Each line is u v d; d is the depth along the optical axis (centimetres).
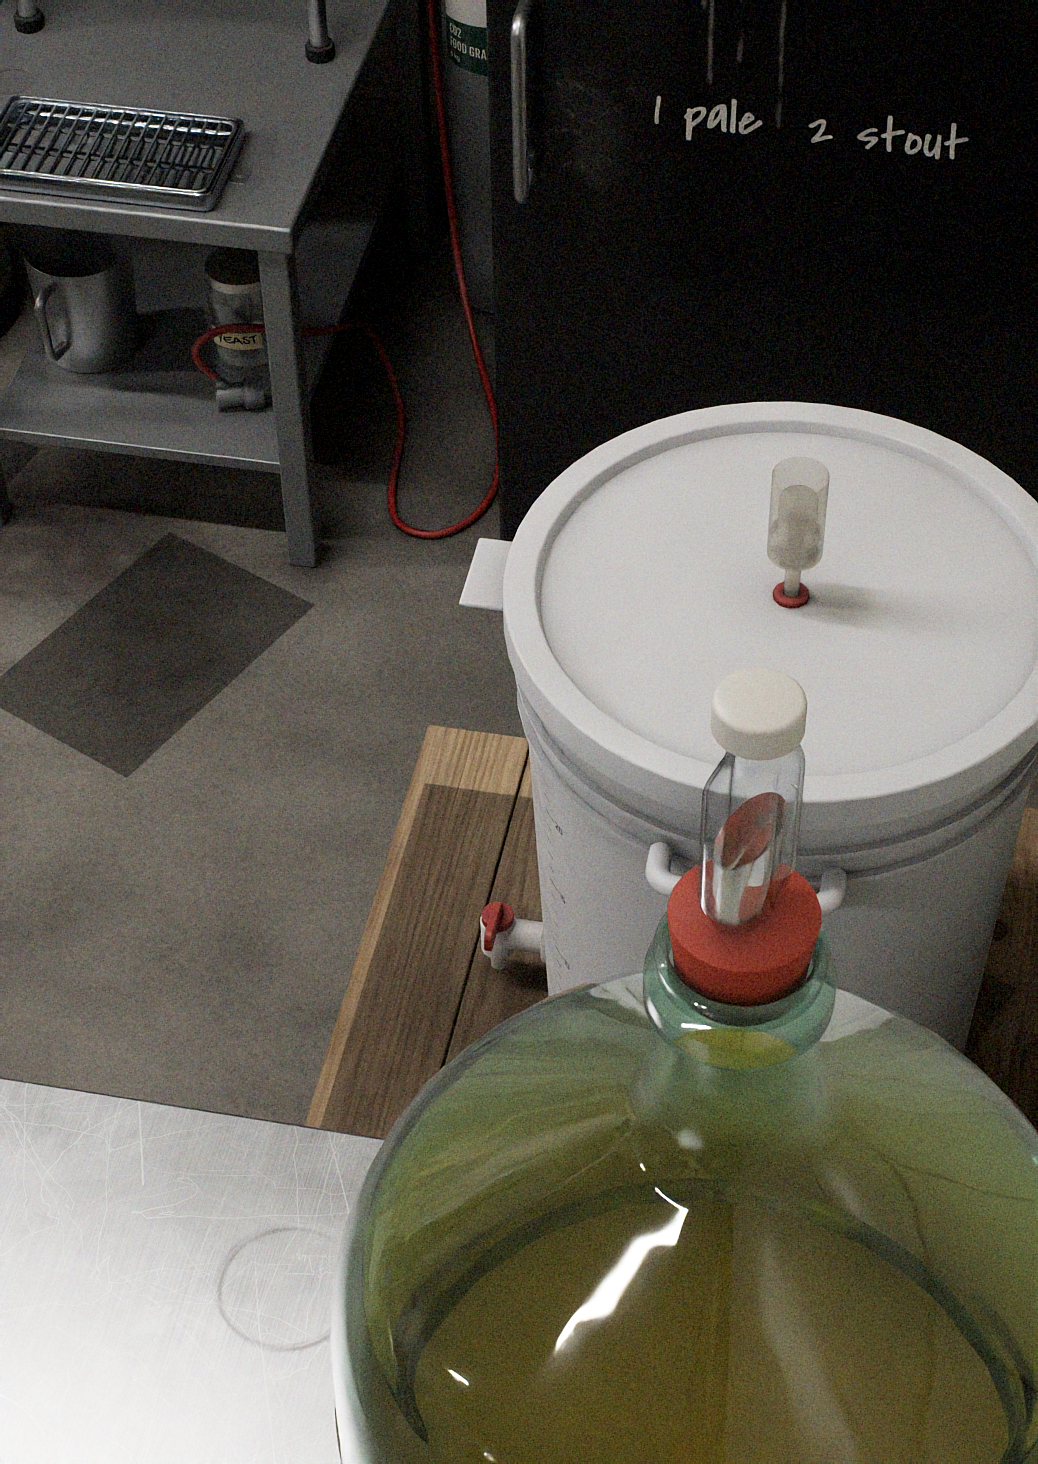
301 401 274.9
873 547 165.8
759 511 168.2
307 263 305.9
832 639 160.5
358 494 299.4
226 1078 245.7
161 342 296.6
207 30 281.4
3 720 276.7
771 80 235.4
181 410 288.7
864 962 164.6
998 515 167.6
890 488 169.5
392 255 328.9
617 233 250.4
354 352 316.3
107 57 278.3
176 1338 129.7
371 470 302.1
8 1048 248.4
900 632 160.8
